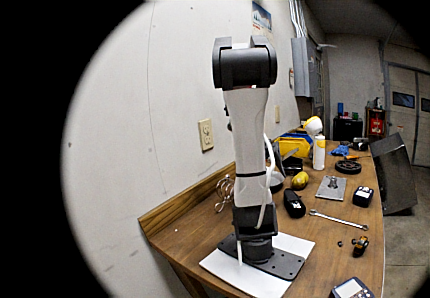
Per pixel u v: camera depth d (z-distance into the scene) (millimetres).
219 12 550
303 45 1241
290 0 1143
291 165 805
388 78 2675
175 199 527
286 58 1227
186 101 542
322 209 556
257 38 259
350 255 362
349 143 1191
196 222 524
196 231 484
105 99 292
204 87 600
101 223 308
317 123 782
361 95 3152
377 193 601
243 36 733
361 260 338
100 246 293
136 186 418
